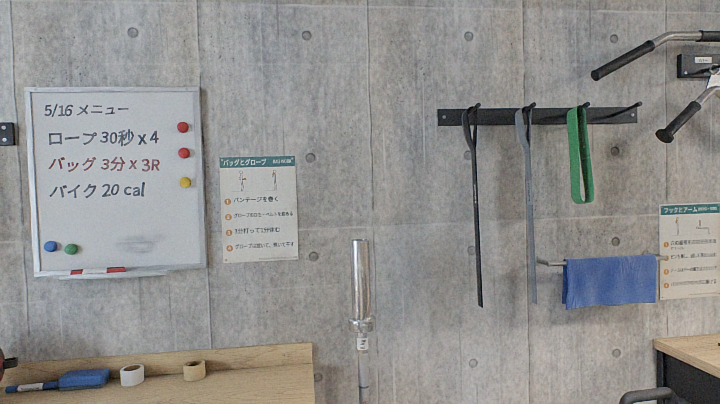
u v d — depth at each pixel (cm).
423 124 134.9
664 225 145.5
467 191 137.3
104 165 123.1
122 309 125.9
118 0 123.2
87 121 122.2
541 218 140.5
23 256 122.3
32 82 121.2
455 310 138.0
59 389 117.8
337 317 133.5
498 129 137.9
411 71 133.9
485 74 136.8
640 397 122.3
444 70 135.2
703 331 148.9
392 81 133.3
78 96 121.7
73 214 122.5
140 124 123.9
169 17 125.0
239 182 128.5
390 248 134.9
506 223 139.2
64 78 122.2
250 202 129.1
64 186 121.9
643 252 145.0
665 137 137.7
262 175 129.3
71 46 122.1
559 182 140.9
